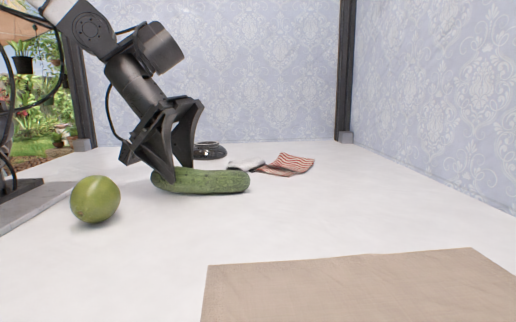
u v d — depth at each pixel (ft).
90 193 1.161
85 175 2.038
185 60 2.981
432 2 1.691
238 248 1.033
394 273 0.858
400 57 2.074
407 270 0.869
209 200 1.508
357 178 1.826
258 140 3.238
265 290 0.802
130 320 0.705
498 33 1.255
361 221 1.222
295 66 3.047
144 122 1.428
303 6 2.897
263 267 0.910
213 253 1.004
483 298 0.737
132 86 1.437
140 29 1.447
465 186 1.496
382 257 0.939
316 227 1.179
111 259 0.975
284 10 2.899
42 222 1.274
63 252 1.022
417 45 1.864
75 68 2.828
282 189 1.653
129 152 1.607
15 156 18.229
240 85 3.073
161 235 1.140
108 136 3.147
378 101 2.443
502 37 1.236
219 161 2.372
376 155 2.463
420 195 1.503
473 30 1.397
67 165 2.353
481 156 1.385
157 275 0.885
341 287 0.805
